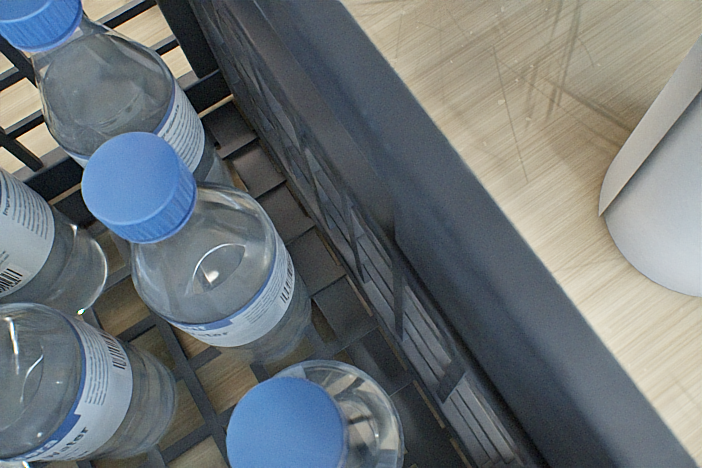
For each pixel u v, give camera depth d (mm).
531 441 180
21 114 475
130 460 385
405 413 375
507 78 453
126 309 417
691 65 287
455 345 192
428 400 383
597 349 115
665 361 380
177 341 396
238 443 175
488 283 122
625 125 433
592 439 114
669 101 308
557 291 119
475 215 125
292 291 321
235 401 392
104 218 201
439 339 238
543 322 117
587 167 425
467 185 127
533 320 117
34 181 414
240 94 419
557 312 118
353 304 400
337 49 140
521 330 118
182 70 477
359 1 485
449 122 445
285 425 175
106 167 207
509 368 156
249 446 174
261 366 386
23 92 481
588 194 419
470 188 127
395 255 202
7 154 464
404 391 379
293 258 413
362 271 345
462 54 462
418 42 468
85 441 286
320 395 177
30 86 483
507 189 425
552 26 464
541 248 409
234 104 455
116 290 422
